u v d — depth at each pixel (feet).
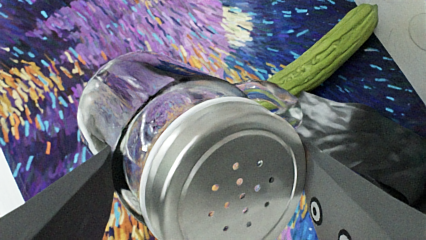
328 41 1.275
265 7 1.413
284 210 0.398
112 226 1.129
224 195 0.345
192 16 1.361
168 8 1.357
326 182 0.343
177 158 0.313
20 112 1.187
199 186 0.327
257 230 0.381
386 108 1.363
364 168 1.144
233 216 0.359
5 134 1.162
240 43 1.357
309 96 1.208
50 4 1.302
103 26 1.304
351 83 1.373
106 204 0.372
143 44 1.305
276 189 0.378
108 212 0.379
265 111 0.348
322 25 1.425
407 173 1.154
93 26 1.299
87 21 1.301
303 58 1.256
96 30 1.296
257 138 0.346
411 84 1.411
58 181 0.325
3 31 1.252
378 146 1.152
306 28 1.412
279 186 0.379
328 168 0.349
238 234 0.369
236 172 0.344
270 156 0.361
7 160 1.142
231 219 0.358
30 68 1.230
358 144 1.142
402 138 1.200
